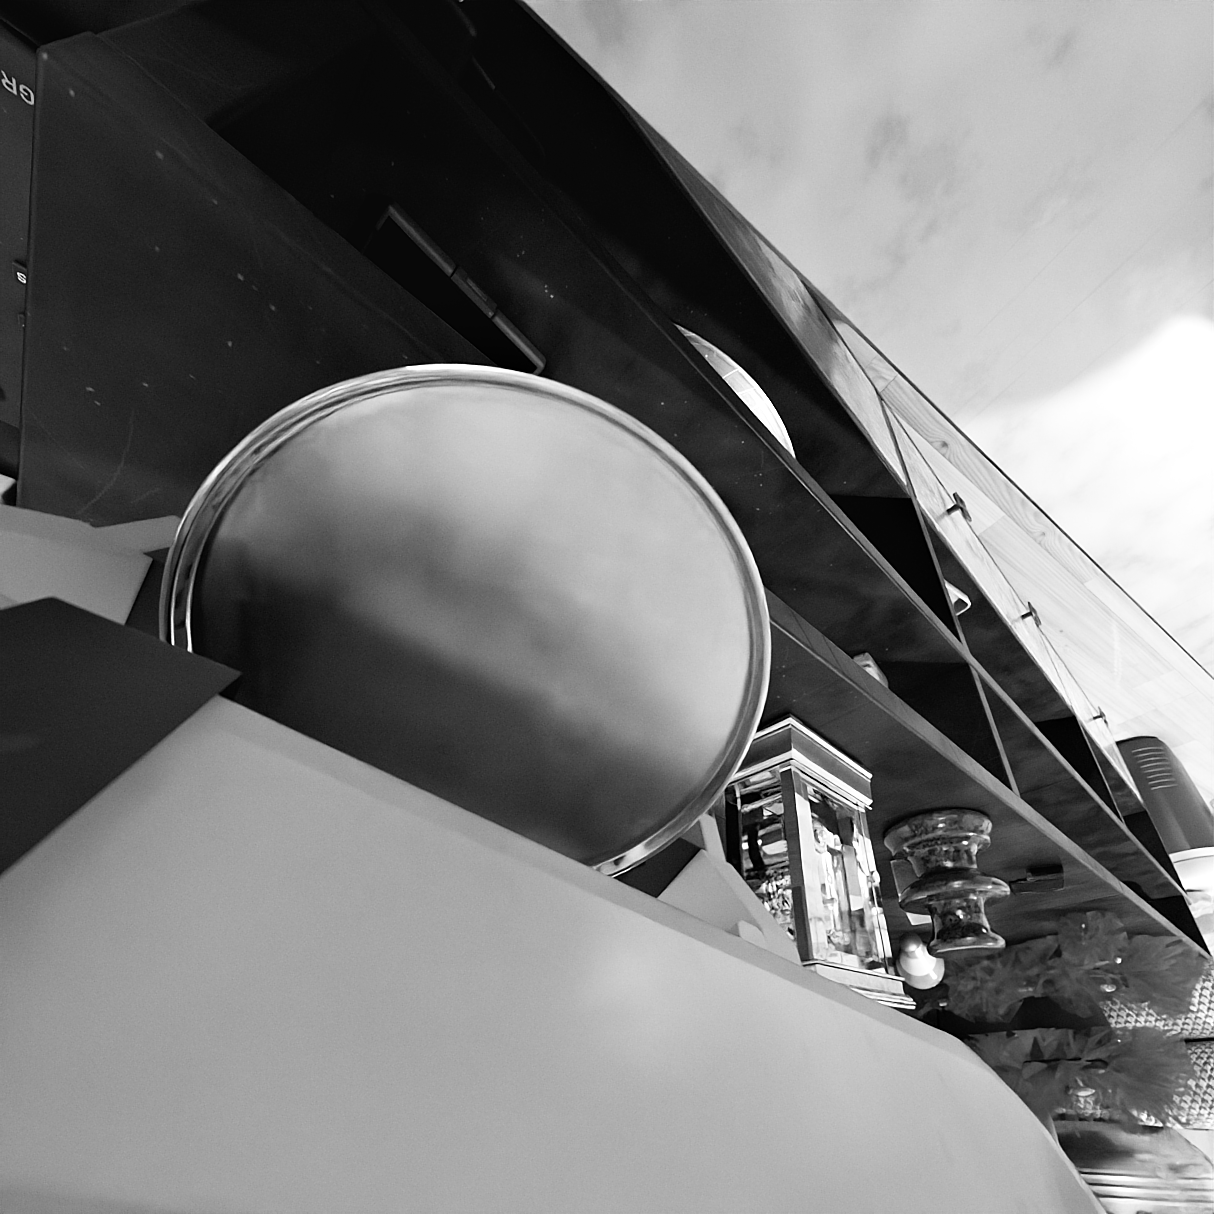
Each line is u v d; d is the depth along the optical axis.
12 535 0.060
